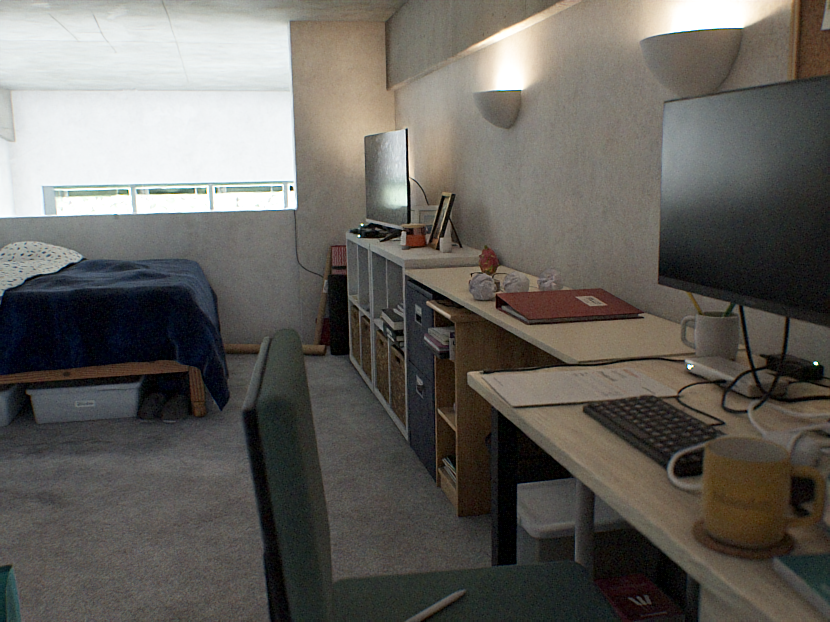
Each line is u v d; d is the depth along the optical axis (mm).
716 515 825
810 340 1569
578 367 1587
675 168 1380
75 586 2240
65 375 3603
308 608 869
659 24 2036
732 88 1762
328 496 2834
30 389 3665
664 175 1416
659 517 903
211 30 5208
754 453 867
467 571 1314
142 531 2580
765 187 1154
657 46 1806
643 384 1441
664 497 957
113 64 6712
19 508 2775
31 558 2409
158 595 2185
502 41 3153
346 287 4958
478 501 2651
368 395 4101
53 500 2839
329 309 4982
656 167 2090
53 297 3558
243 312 5170
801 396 1362
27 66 6727
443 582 1281
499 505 1559
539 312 2077
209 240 5049
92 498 2851
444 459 2852
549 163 2771
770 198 1144
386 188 4206
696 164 1318
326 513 1209
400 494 2841
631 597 1914
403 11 4539
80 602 2155
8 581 1523
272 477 843
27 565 2366
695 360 1517
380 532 2545
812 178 1060
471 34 3365
